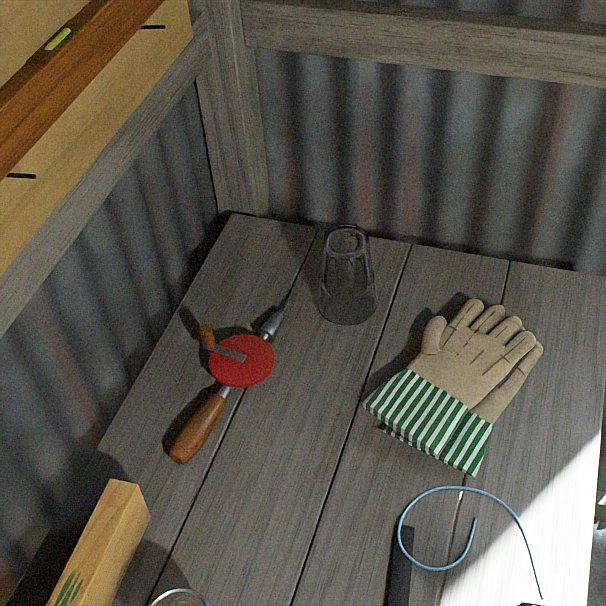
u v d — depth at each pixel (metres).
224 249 1.234
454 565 0.863
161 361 1.087
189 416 1.021
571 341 1.070
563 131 1.119
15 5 0.668
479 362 1.013
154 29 0.902
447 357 1.020
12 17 0.668
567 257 1.288
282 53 1.185
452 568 0.864
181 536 0.907
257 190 1.309
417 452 0.966
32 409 0.927
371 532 0.898
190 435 0.964
